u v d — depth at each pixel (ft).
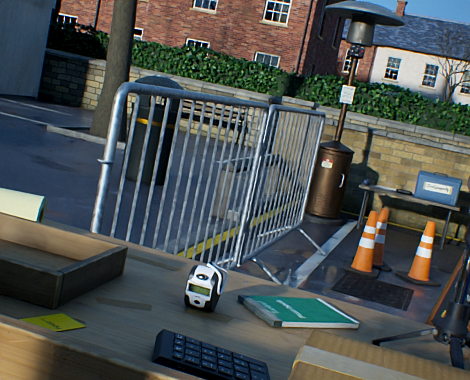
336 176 24.046
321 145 24.167
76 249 3.647
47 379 1.708
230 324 3.226
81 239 3.636
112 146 7.350
